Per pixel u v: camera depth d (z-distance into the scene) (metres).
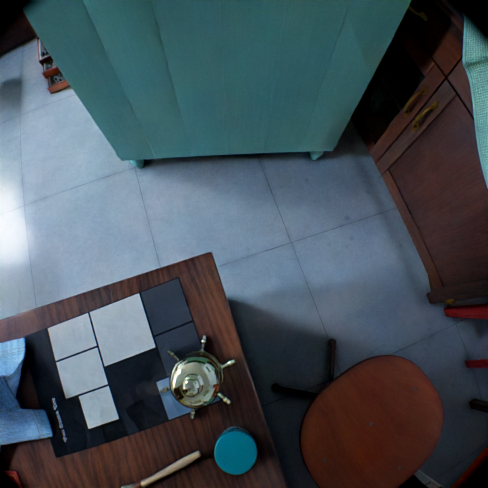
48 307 0.464
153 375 0.440
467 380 1.125
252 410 0.429
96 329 0.456
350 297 1.218
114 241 1.271
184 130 1.065
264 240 1.278
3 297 1.199
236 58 0.767
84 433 0.414
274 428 1.084
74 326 0.457
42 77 1.523
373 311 1.203
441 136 0.875
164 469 0.397
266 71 0.818
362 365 0.707
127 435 0.416
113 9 0.591
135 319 0.461
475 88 0.670
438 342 1.169
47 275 1.228
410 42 0.839
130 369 0.441
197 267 0.484
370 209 1.322
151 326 0.459
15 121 1.443
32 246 1.261
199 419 0.424
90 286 1.218
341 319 1.194
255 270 1.243
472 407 1.081
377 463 0.640
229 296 1.214
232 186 1.344
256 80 0.851
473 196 0.826
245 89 0.885
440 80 0.790
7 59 1.581
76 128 1.425
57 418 0.418
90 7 0.574
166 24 0.649
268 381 1.130
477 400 1.073
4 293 1.203
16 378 0.419
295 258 1.259
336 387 0.693
